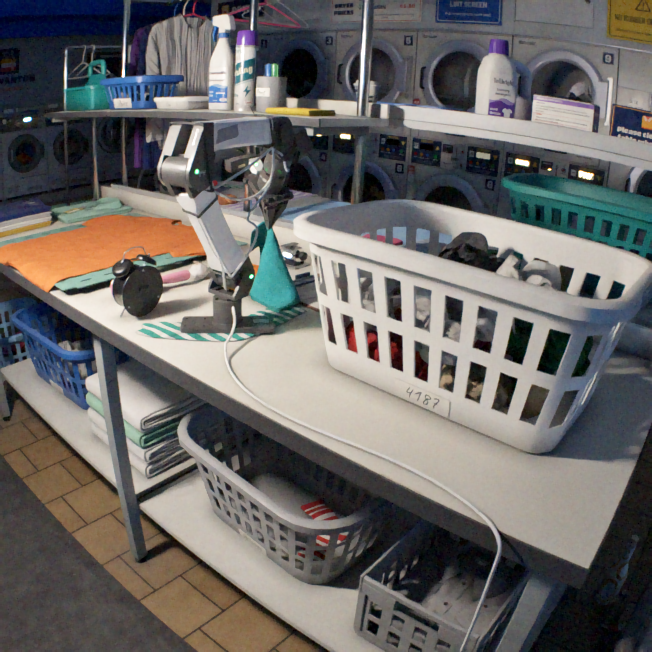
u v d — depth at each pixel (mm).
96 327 1221
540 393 903
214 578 1637
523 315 736
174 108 1665
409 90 4206
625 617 1445
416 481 765
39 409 2000
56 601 1434
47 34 6345
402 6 4006
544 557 632
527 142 1277
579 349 711
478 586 1236
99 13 6410
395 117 1491
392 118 1500
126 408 1659
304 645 1418
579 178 3577
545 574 636
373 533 1381
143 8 6897
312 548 1246
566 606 1527
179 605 1517
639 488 2077
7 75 7046
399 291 1013
